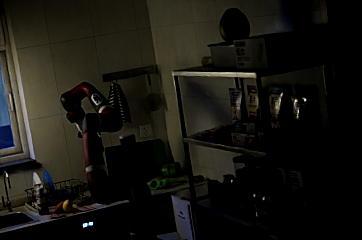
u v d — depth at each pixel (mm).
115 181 4529
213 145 4205
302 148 3805
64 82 5396
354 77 2522
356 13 3823
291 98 3997
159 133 5690
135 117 5612
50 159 5385
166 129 5710
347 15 3789
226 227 4807
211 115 5054
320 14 3820
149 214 4491
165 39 5446
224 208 4347
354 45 2492
